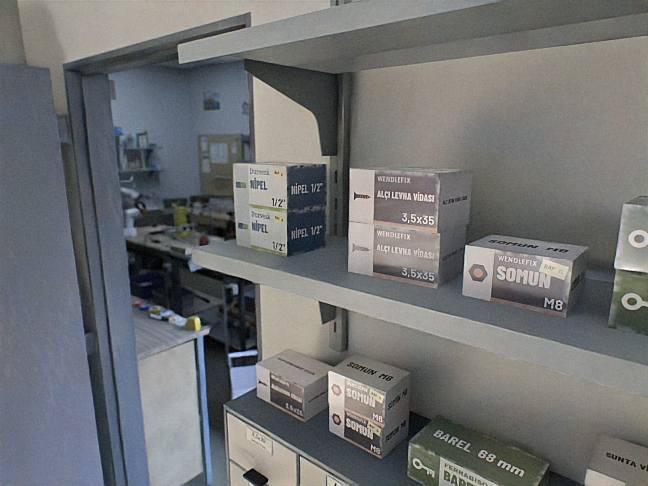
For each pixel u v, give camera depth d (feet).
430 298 1.700
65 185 5.713
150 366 6.974
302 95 2.436
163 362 7.140
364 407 2.361
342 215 2.783
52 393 5.584
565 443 2.218
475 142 2.250
